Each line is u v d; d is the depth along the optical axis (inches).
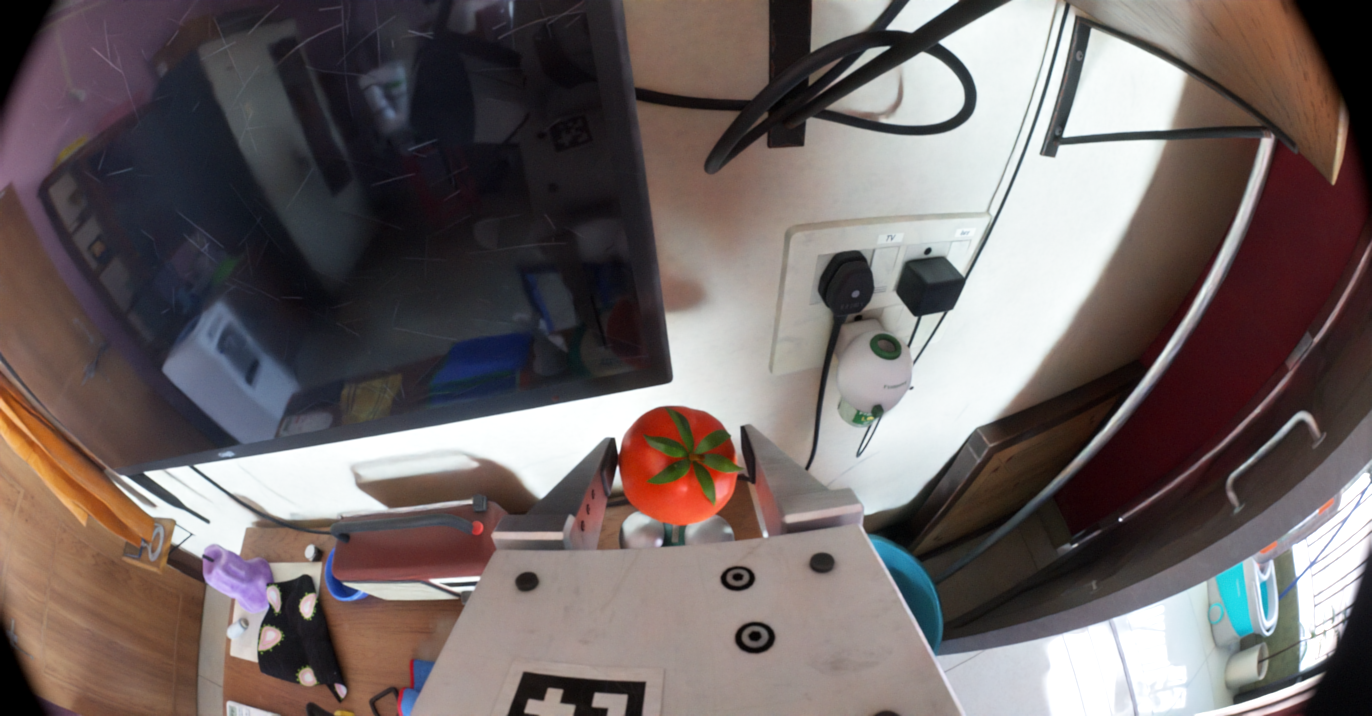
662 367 8.31
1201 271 15.95
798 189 9.05
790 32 6.10
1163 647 21.75
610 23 3.64
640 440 6.94
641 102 7.03
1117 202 10.10
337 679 11.96
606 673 2.59
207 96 2.39
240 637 12.58
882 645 2.48
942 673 2.10
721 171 8.45
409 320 6.18
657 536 12.71
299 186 3.95
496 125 4.27
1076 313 15.73
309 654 12.72
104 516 9.75
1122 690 21.41
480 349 7.01
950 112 7.64
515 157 4.64
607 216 5.57
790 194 9.13
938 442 23.95
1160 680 18.81
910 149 8.43
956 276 10.20
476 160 4.54
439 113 3.95
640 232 5.90
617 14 3.58
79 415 4.40
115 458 6.55
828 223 9.79
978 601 36.58
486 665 2.63
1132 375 23.82
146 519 13.80
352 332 6.05
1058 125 7.59
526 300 6.41
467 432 14.04
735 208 9.23
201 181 3.14
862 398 11.42
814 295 11.39
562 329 7.03
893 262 10.83
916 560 29.85
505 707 2.25
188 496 14.91
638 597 3.39
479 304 6.27
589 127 4.55
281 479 14.67
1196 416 18.02
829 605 3.00
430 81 3.62
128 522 11.55
